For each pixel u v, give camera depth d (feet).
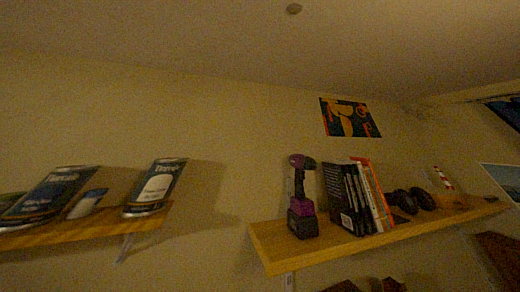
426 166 2.928
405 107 4.175
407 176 2.607
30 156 1.375
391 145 3.026
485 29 1.555
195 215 1.450
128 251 1.191
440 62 2.196
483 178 2.621
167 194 1.306
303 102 3.082
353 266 1.559
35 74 1.859
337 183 1.688
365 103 3.794
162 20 1.498
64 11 1.409
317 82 2.995
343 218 1.476
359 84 3.067
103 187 1.386
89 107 1.797
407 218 1.660
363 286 1.479
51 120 1.601
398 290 1.293
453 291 1.682
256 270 1.332
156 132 1.840
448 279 1.746
